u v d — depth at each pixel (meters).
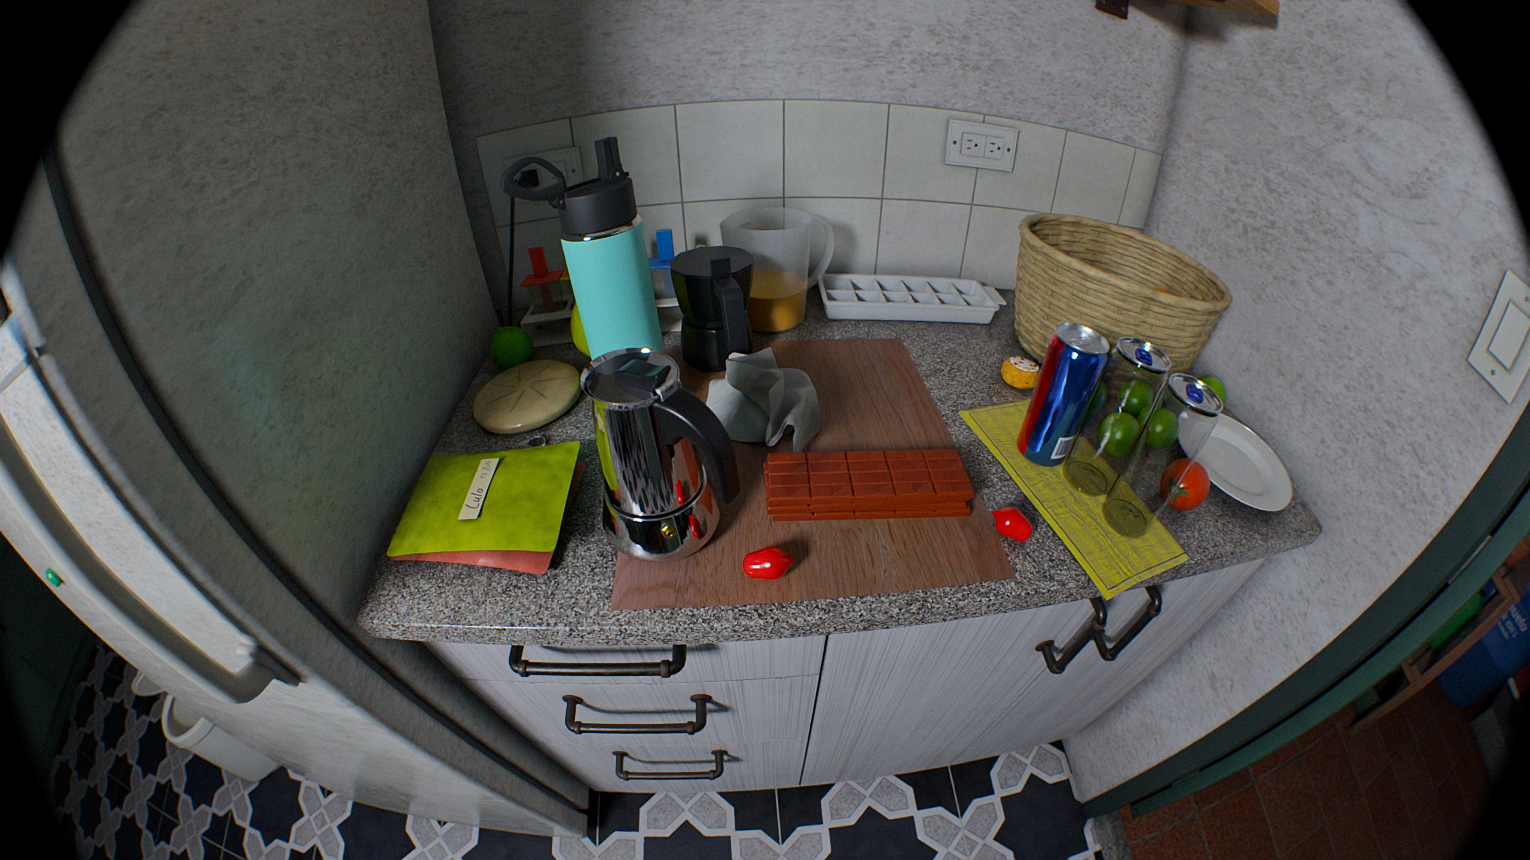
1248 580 0.579
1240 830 0.805
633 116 0.608
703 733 0.685
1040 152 0.660
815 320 0.734
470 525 0.413
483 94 0.549
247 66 0.191
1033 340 0.645
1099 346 0.417
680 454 0.377
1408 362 0.288
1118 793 0.833
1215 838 0.813
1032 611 0.511
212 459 0.239
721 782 0.912
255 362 0.281
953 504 0.456
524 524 0.419
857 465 0.470
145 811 0.645
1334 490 0.421
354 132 0.355
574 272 0.432
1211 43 0.438
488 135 0.592
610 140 0.384
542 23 0.494
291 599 0.314
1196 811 0.881
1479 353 0.181
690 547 0.418
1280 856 0.708
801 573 0.423
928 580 0.415
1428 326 0.250
